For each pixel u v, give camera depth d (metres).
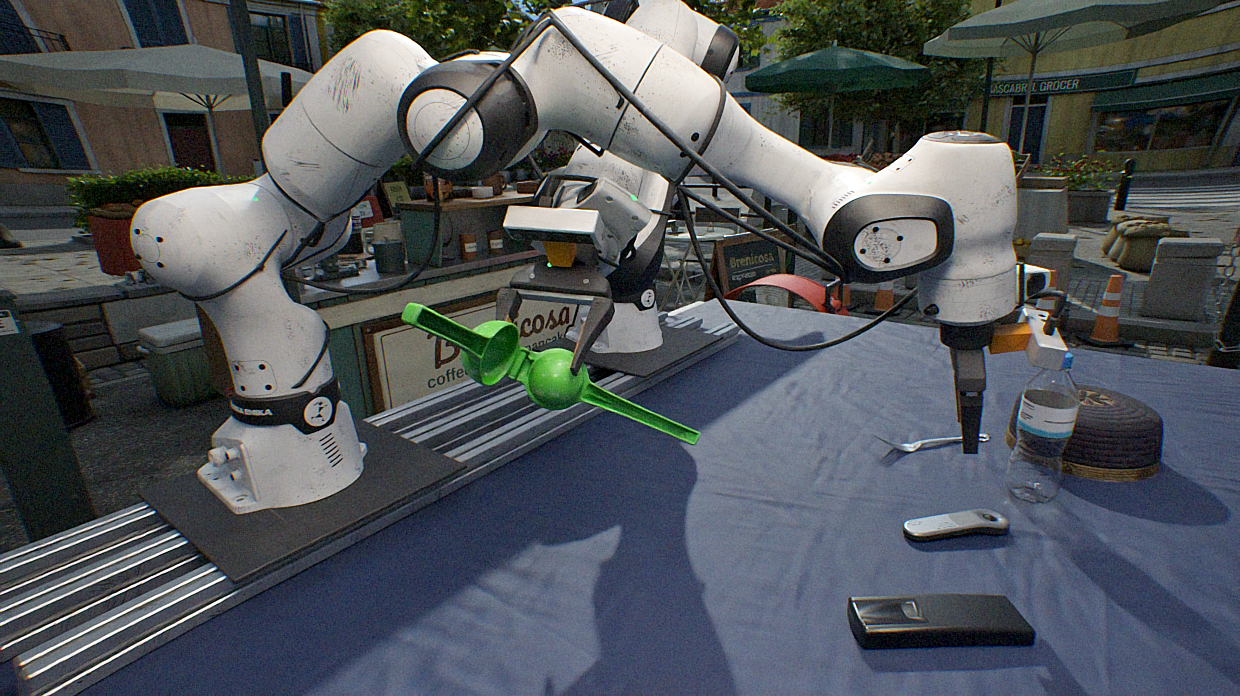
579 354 0.573
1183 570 0.683
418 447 0.903
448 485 0.860
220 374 2.369
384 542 0.763
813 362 1.329
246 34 1.716
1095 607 0.626
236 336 0.706
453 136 0.528
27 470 2.067
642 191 0.844
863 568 0.692
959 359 0.631
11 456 2.038
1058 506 0.792
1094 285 5.103
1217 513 0.782
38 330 3.086
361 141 0.610
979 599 0.611
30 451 2.061
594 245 0.655
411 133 0.539
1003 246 0.578
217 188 0.664
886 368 1.283
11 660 0.628
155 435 3.114
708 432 1.023
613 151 0.592
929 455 0.931
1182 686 0.554
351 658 0.587
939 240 0.563
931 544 0.729
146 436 3.106
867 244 0.575
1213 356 3.604
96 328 4.101
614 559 0.719
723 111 0.576
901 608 0.601
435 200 0.707
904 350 1.387
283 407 0.737
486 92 0.524
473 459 0.888
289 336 0.726
